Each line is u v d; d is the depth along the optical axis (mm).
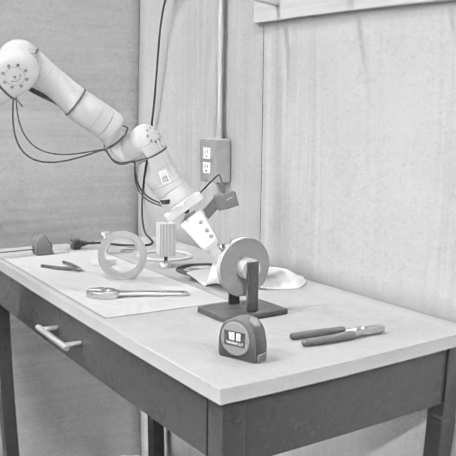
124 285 1657
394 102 1495
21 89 1467
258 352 1150
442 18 1368
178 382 1175
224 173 1996
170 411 1205
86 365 1493
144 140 1588
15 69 1436
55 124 2283
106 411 2506
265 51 1842
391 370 1255
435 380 1324
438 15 1375
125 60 2378
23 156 2241
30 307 1764
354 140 1603
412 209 1477
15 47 1453
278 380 1097
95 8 2297
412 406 1300
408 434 1517
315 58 1688
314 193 1728
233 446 1088
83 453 2477
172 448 2401
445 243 1410
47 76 1534
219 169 1986
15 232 2259
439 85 1392
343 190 1645
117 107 2386
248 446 1110
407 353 1241
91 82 2327
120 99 2388
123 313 1426
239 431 1090
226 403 1052
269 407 1121
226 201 1628
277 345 1245
